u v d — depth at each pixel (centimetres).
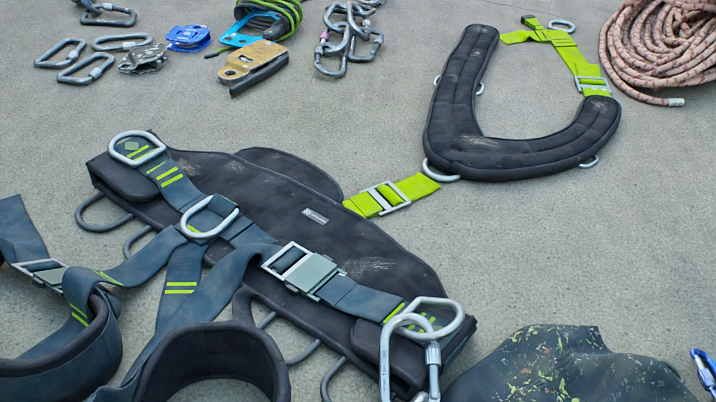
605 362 68.1
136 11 134.9
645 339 74.5
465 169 94.2
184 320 74.0
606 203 92.8
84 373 64.0
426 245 85.0
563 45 128.3
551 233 87.6
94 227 84.3
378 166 97.5
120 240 83.9
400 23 134.6
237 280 77.3
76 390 64.4
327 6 136.4
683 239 87.5
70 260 80.9
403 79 117.3
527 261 83.4
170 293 77.2
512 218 89.6
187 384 67.5
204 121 105.1
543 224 88.9
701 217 91.1
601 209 91.7
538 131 106.1
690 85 113.2
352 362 69.6
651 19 135.5
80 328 71.9
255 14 131.9
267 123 105.2
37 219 86.3
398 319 66.6
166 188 87.7
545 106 112.0
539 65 123.0
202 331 65.3
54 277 74.2
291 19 124.5
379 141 102.4
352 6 131.9
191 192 88.6
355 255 80.9
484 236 86.7
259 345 63.4
